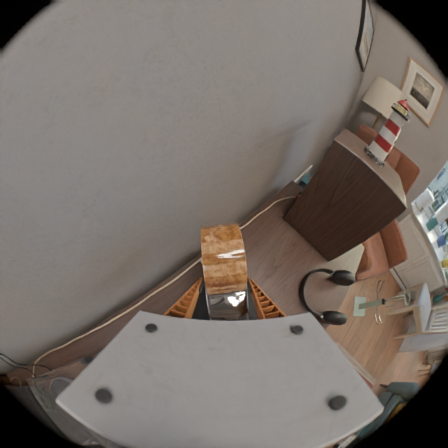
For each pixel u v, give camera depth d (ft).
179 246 1.223
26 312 0.326
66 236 0.432
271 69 0.501
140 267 1.016
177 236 1.085
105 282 0.817
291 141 1.289
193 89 0.413
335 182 0.940
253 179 1.299
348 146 0.737
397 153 1.708
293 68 0.554
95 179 0.411
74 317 0.763
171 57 0.277
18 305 0.268
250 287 0.509
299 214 1.436
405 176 1.687
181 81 0.364
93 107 0.257
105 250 0.654
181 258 1.441
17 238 0.237
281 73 0.551
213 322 0.227
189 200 0.885
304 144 1.638
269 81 0.563
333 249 1.251
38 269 0.363
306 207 1.316
